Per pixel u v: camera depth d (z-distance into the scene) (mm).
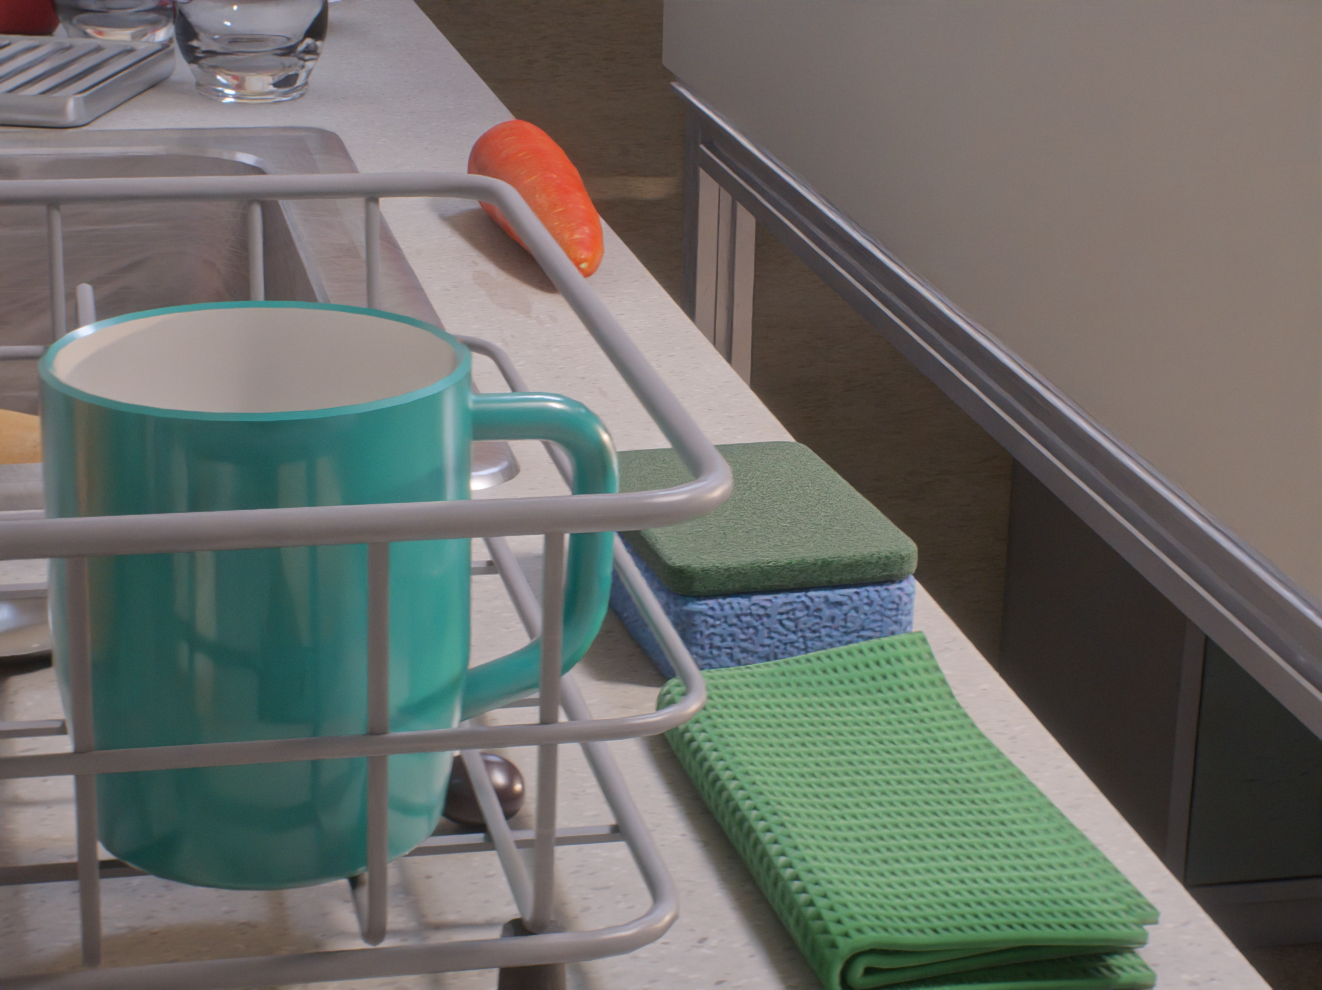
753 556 687
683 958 558
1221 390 1082
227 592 497
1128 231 1168
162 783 514
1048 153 1257
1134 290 1164
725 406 920
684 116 2640
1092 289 1211
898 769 616
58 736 654
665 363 967
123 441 493
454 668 530
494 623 729
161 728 508
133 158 1279
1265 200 1035
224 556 495
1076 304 1231
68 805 618
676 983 548
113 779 521
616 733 496
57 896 577
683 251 2062
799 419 2761
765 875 574
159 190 711
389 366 556
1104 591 2587
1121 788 2567
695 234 2021
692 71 1936
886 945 536
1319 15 985
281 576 497
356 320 557
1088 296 1216
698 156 2002
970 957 547
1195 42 1091
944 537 2834
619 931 515
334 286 1047
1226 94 1065
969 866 571
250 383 564
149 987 496
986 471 2821
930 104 1421
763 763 615
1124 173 1169
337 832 521
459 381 514
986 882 564
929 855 576
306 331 561
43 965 549
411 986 544
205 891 580
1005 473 2826
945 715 643
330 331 560
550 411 547
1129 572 2524
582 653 566
